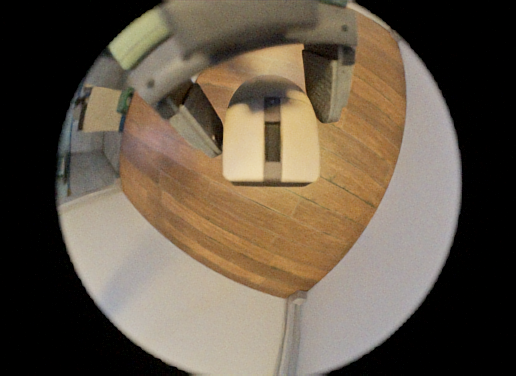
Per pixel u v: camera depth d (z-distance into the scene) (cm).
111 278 11.8
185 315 17.5
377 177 21.5
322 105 7.1
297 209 26.6
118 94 73.5
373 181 21.9
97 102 47.1
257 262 31.5
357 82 18.1
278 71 21.6
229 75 23.6
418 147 12.1
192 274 31.1
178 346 7.6
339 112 6.5
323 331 13.2
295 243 28.2
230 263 33.6
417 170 12.3
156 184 34.0
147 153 32.8
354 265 21.0
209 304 24.0
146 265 24.3
